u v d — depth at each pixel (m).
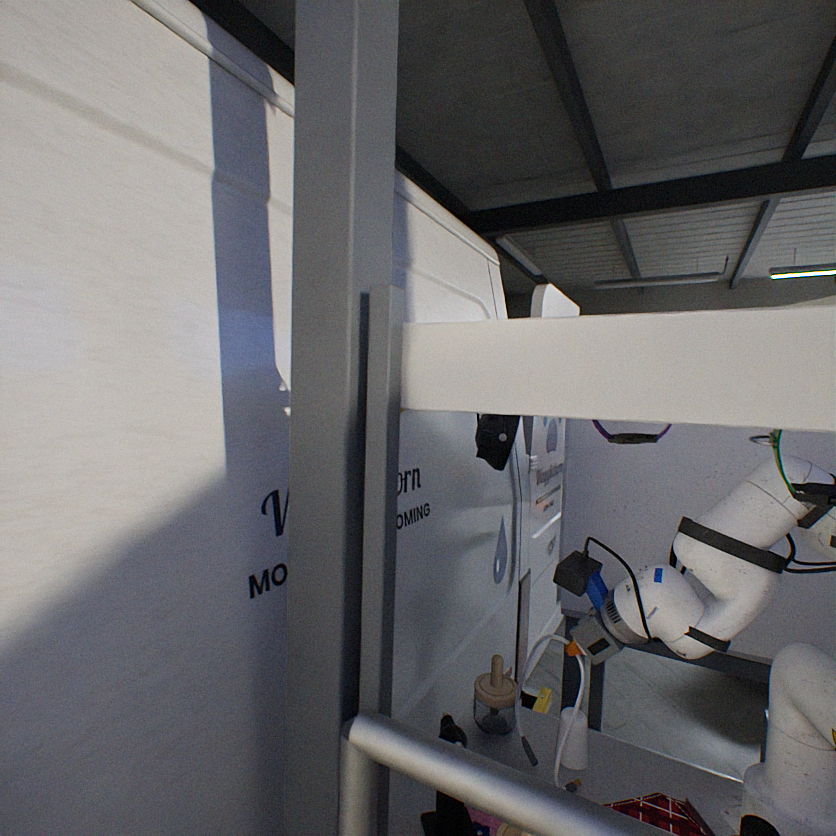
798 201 3.643
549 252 5.156
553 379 0.477
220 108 0.728
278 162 0.830
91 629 0.537
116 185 0.594
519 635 1.996
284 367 0.828
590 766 0.805
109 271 0.580
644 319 0.436
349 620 0.572
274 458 0.794
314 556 0.576
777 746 0.631
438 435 1.335
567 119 2.666
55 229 0.531
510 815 0.423
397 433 0.558
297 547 0.589
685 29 1.981
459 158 3.139
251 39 1.970
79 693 0.523
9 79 0.500
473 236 1.649
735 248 4.833
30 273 0.508
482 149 3.014
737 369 0.404
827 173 2.712
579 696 0.737
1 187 0.491
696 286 6.261
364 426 0.576
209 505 0.680
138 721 0.576
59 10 0.538
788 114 2.546
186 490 0.650
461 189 3.634
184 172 0.679
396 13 0.585
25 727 0.479
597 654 0.689
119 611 0.565
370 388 0.546
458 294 1.521
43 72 0.520
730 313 0.405
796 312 0.384
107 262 0.578
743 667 1.030
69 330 0.537
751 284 5.980
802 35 1.993
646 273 5.901
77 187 0.554
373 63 0.550
